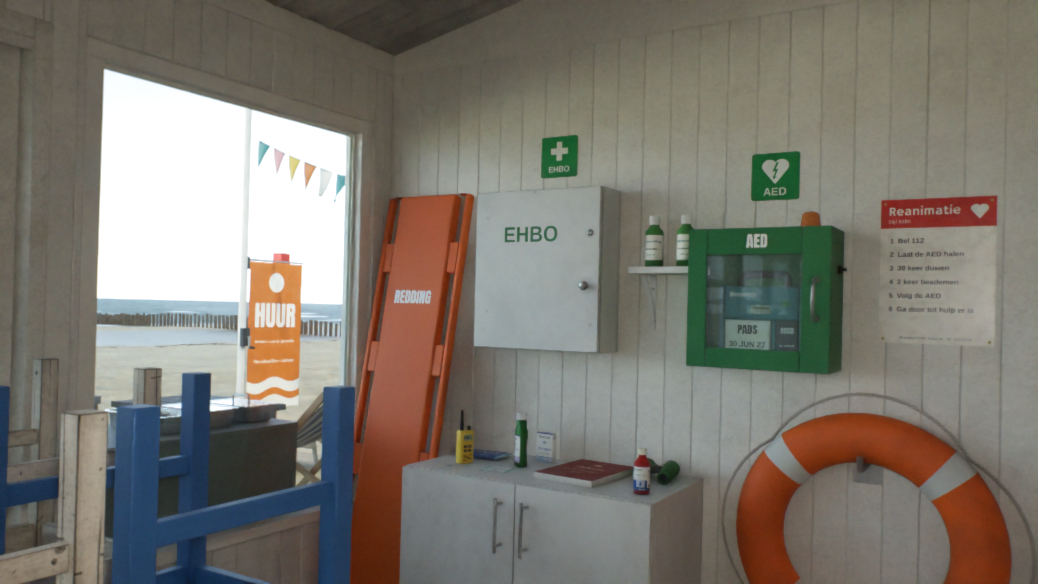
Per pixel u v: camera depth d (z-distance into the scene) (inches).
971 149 90.52
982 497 85.80
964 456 90.27
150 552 42.89
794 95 100.59
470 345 124.97
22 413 84.66
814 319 90.71
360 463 123.31
